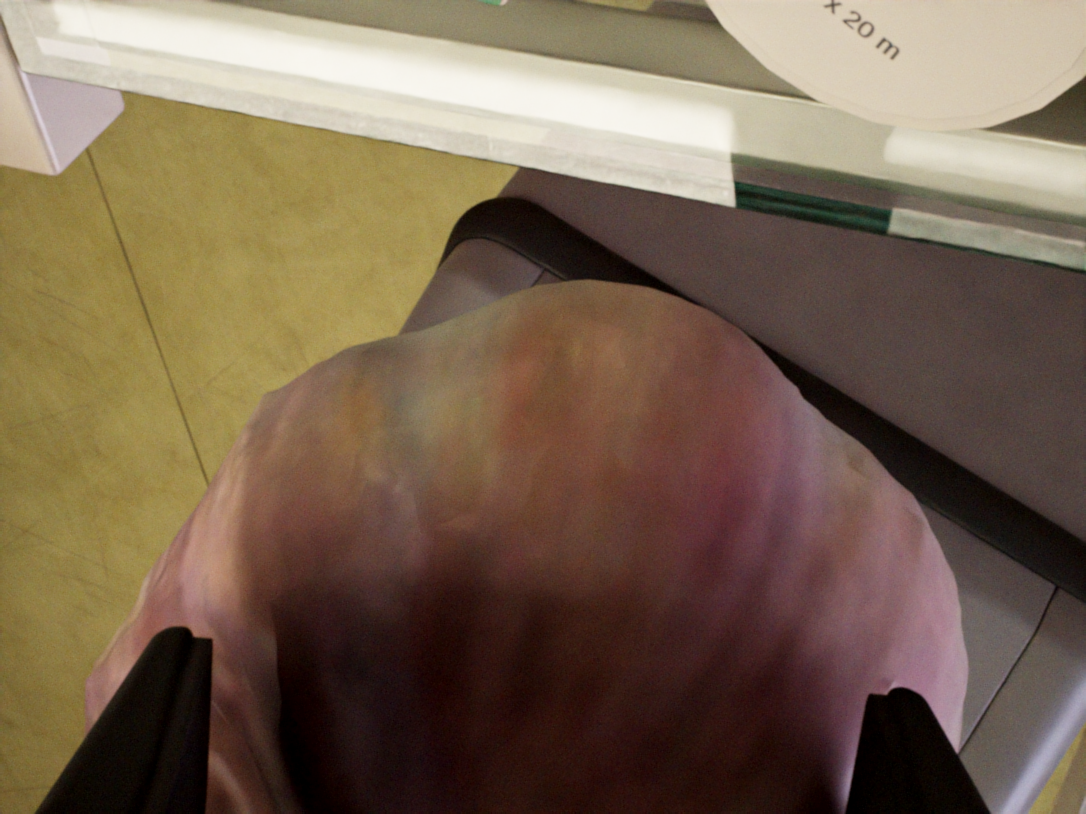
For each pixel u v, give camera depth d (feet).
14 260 7.719
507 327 0.431
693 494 0.407
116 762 0.351
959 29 1.374
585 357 0.419
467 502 0.406
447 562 0.403
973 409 3.386
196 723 0.378
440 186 6.455
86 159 7.149
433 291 3.287
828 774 0.410
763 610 0.408
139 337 7.677
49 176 7.302
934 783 0.370
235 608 0.412
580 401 0.412
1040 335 3.511
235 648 0.412
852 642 0.415
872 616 0.421
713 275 3.388
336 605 0.402
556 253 3.300
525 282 3.277
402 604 0.402
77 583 9.047
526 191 3.389
